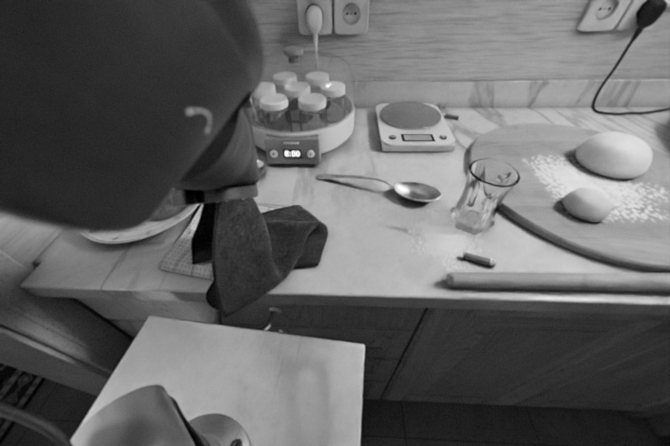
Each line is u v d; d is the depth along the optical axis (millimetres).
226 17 62
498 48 667
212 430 279
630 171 476
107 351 538
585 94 723
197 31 57
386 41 666
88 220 60
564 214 440
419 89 731
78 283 387
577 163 537
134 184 65
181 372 336
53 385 1087
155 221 459
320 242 417
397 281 378
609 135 503
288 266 387
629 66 684
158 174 69
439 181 532
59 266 408
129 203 67
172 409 220
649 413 917
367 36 661
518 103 747
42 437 972
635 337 478
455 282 356
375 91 740
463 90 728
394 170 560
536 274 357
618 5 590
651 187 482
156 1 51
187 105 64
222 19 61
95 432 188
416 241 427
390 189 518
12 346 424
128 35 51
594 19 608
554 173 515
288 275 388
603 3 595
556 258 399
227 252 352
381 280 379
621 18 608
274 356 347
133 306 471
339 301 378
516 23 630
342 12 618
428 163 575
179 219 446
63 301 452
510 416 984
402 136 609
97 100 51
